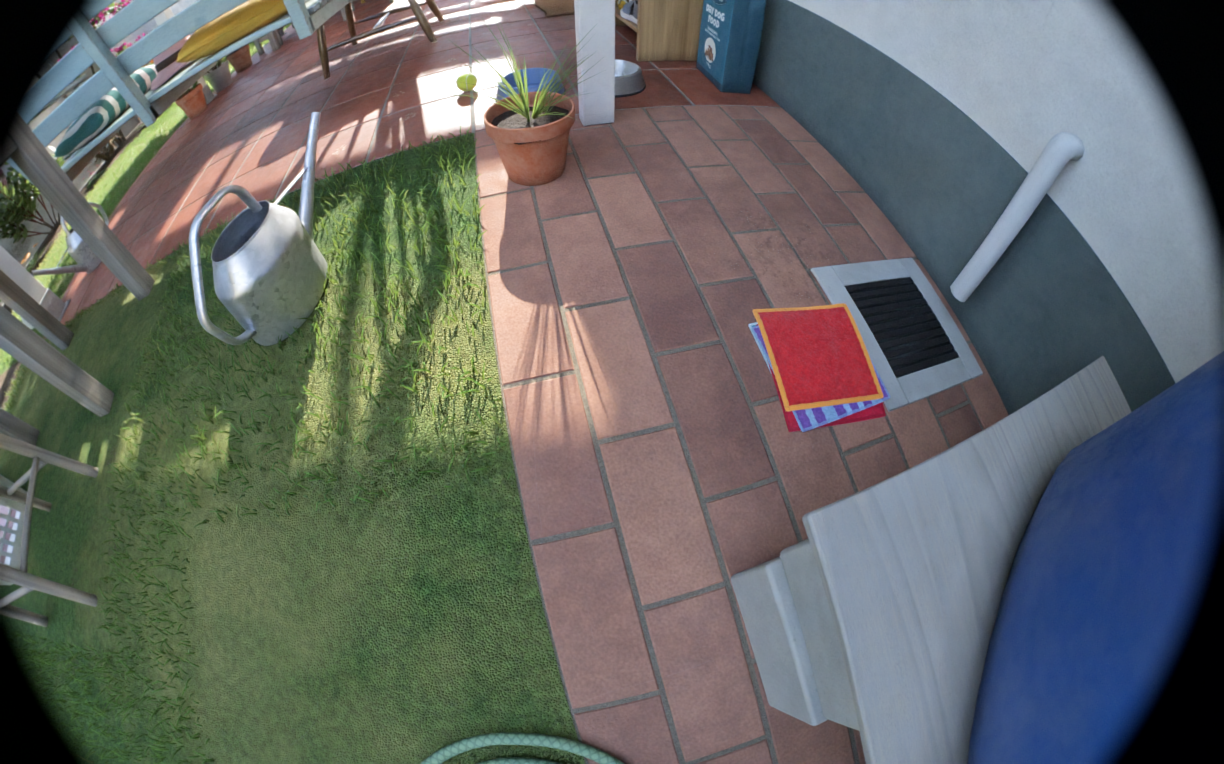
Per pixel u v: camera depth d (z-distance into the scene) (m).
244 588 0.480
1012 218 0.450
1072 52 0.238
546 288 0.725
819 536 0.254
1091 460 0.180
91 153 0.690
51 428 0.595
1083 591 0.125
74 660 0.329
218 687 0.392
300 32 0.681
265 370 0.649
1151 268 0.245
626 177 0.871
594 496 0.564
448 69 1.265
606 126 0.985
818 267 0.746
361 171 0.911
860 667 0.209
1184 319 0.206
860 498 0.265
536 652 0.470
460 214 0.827
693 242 0.775
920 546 0.244
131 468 0.559
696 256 0.758
